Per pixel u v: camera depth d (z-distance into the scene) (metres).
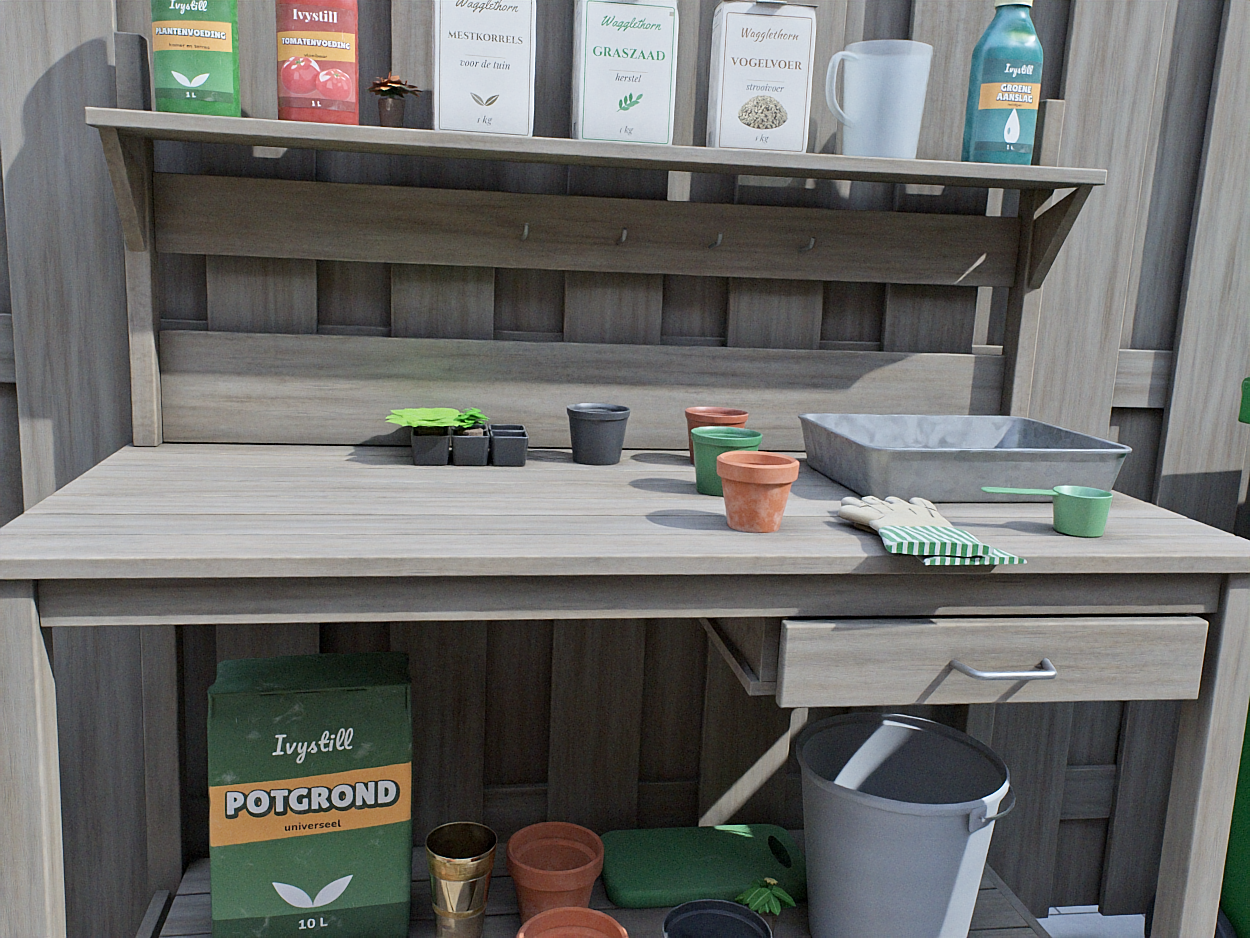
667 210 1.527
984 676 1.093
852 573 1.086
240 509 1.152
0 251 1.462
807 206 1.590
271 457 1.424
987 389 1.655
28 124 1.410
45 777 1.014
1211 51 1.676
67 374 1.474
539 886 1.418
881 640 1.109
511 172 1.546
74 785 1.582
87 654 1.549
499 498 1.253
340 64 1.347
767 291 1.605
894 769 1.580
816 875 1.440
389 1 1.479
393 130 1.316
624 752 1.709
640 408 1.575
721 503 1.277
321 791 1.368
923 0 1.560
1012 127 1.493
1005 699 1.145
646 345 1.564
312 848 1.381
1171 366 1.744
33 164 1.420
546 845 1.527
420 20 1.460
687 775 1.769
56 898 1.052
